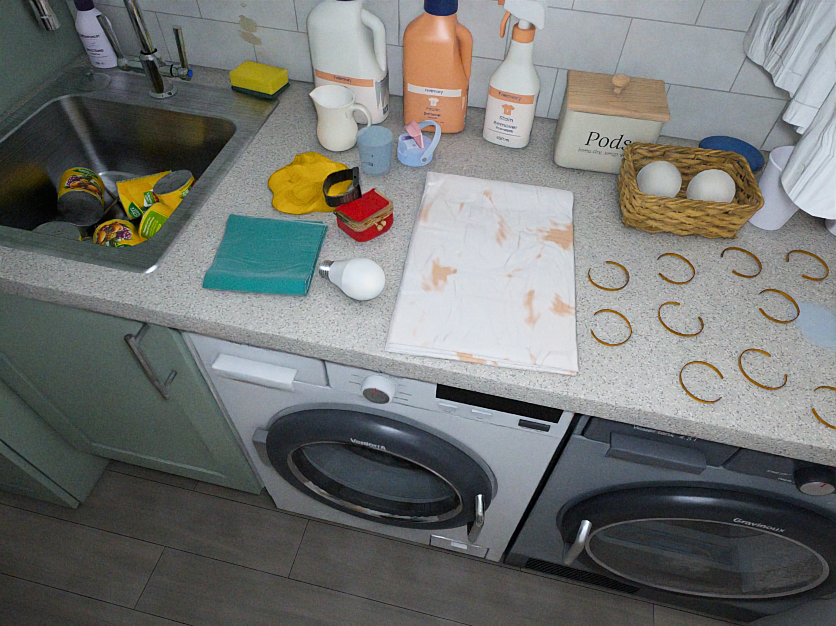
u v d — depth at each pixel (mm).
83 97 1072
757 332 754
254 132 1006
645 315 766
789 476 769
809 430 661
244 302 758
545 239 847
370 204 836
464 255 820
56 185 1094
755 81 939
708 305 782
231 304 755
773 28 735
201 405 1006
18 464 1228
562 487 967
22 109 1028
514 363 701
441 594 1355
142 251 809
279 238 826
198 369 931
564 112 924
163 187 1008
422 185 931
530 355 706
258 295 767
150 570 1368
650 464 778
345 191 905
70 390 1115
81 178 1056
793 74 671
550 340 723
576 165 964
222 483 1339
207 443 1150
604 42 945
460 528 1249
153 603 1322
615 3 896
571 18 928
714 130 1019
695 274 820
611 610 1345
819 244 870
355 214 821
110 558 1382
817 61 583
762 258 846
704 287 804
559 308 761
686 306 779
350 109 928
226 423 1080
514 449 898
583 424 800
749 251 855
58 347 971
